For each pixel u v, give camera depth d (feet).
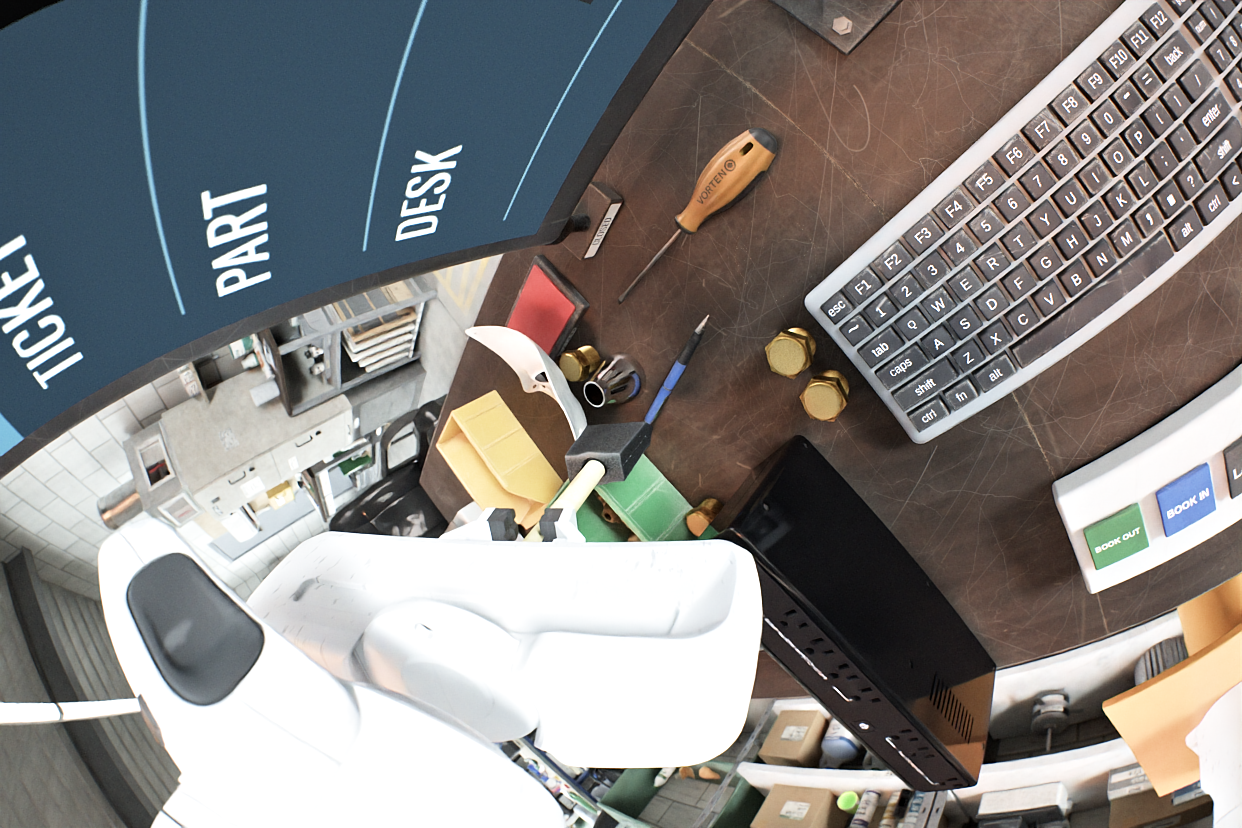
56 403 0.191
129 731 4.555
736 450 1.288
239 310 0.345
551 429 1.808
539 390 1.696
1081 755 1.833
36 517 3.451
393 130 0.318
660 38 0.408
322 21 0.177
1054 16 0.308
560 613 0.436
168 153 0.166
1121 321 0.508
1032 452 0.745
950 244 0.648
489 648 0.362
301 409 6.829
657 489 1.476
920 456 0.940
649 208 1.092
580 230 1.137
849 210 0.802
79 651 4.318
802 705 5.692
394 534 6.092
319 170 0.296
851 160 0.745
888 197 0.737
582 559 0.515
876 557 0.972
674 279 1.153
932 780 0.772
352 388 7.791
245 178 0.241
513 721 0.398
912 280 0.727
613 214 1.132
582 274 1.337
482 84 0.336
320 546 0.546
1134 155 0.327
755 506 0.890
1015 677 3.259
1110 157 0.361
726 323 1.121
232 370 6.613
